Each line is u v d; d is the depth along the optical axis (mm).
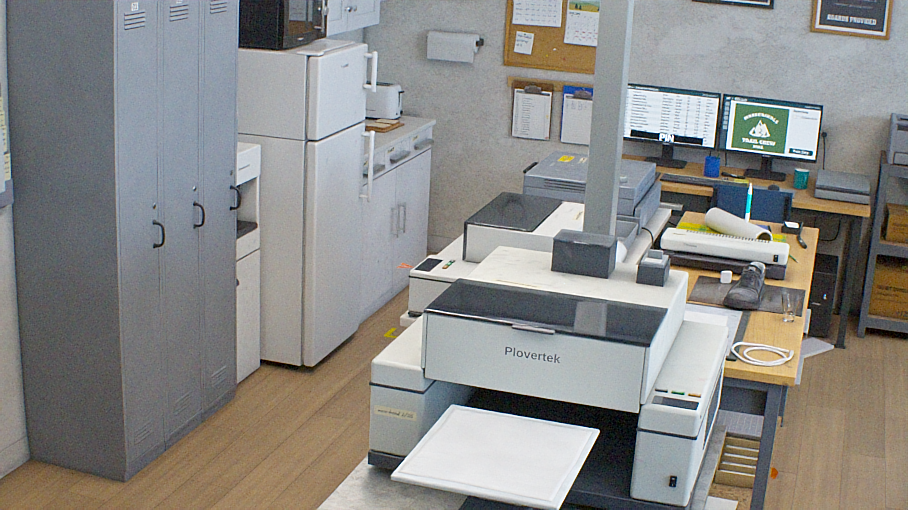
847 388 5755
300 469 4717
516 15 7007
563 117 7070
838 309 6886
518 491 2544
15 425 4531
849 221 6743
